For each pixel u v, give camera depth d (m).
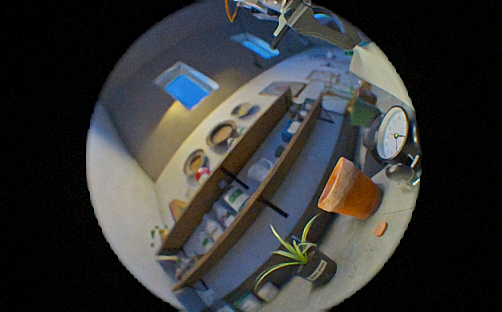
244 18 1.753
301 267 0.161
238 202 0.463
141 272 0.192
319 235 0.356
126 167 0.784
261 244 0.443
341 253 0.143
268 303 0.176
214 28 1.538
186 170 0.905
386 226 0.067
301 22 0.059
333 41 0.067
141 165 1.087
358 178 0.149
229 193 0.504
